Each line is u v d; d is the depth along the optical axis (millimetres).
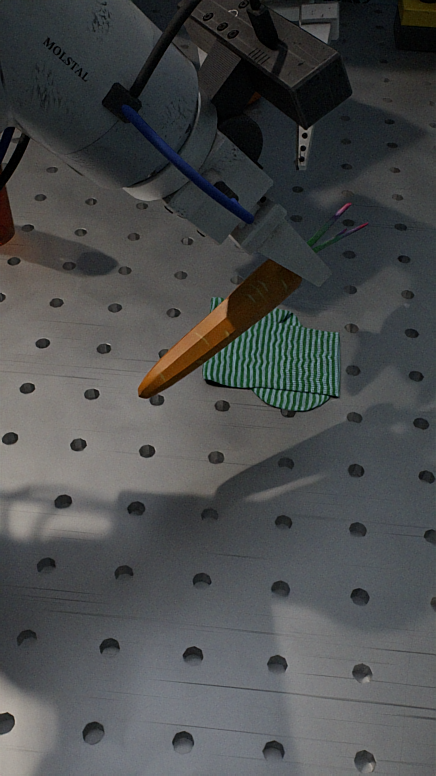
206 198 411
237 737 450
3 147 397
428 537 555
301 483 569
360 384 636
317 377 633
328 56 357
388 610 505
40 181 811
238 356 643
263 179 421
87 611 498
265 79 377
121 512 548
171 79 359
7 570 515
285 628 494
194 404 616
